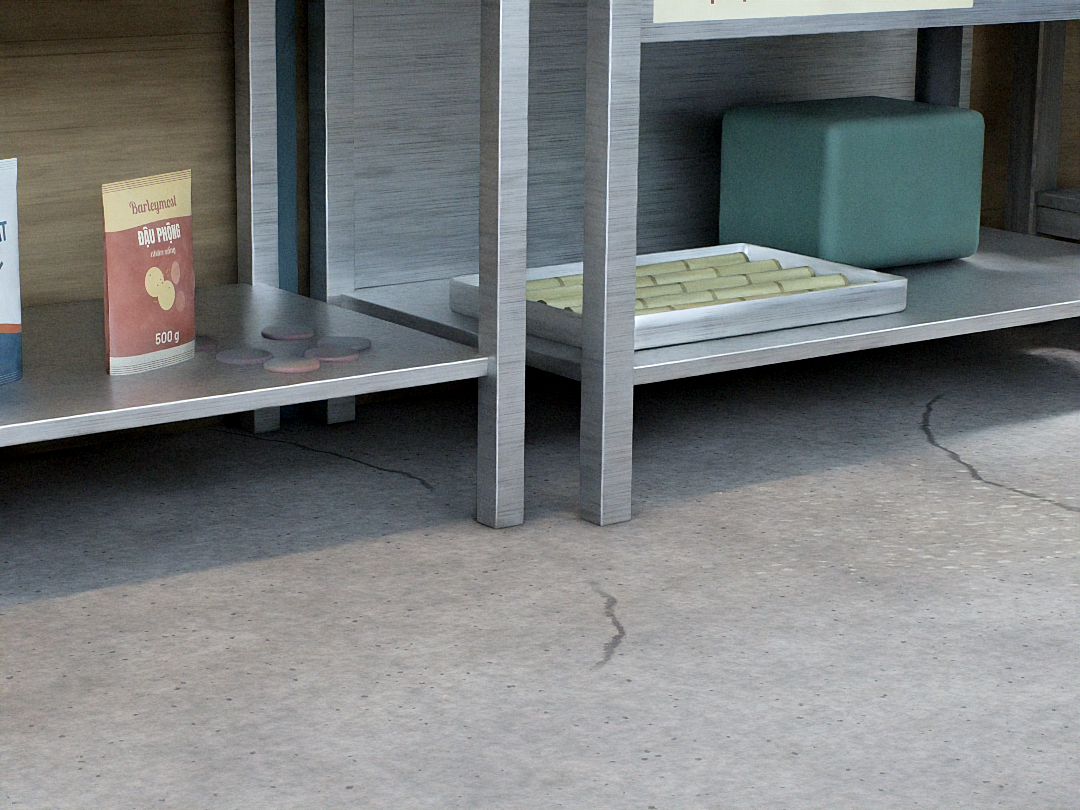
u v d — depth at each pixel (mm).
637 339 2744
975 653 2272
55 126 2860
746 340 2814
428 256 3136
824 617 2368
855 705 2136
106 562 2509
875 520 2695
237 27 2940
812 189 3158
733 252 3200
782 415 3158
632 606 2393
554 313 2779
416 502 2741
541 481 2833
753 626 2339
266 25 2931
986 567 2532
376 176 3067
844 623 2351
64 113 2864
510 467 2637
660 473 2874
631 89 2571
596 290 2614
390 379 2547
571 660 2239
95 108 2886
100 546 2563
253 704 2119
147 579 2456
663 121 3318
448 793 1934
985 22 2866
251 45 2925
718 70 3358
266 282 2997
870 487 2826
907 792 1948
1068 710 2131
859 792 1946
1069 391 3310
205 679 2178
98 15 2866
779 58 3418
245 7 2920
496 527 2642
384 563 2518
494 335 2600
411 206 3106
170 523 2648
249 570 2490
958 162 3258
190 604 2381
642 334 2747
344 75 2999
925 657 2260
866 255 3191
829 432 3074
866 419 3143
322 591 2426
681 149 3346
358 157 3047
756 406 3203
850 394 3276
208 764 1986
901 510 2735
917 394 3281
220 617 2345
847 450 2989
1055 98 3666
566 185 3243
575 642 2288
